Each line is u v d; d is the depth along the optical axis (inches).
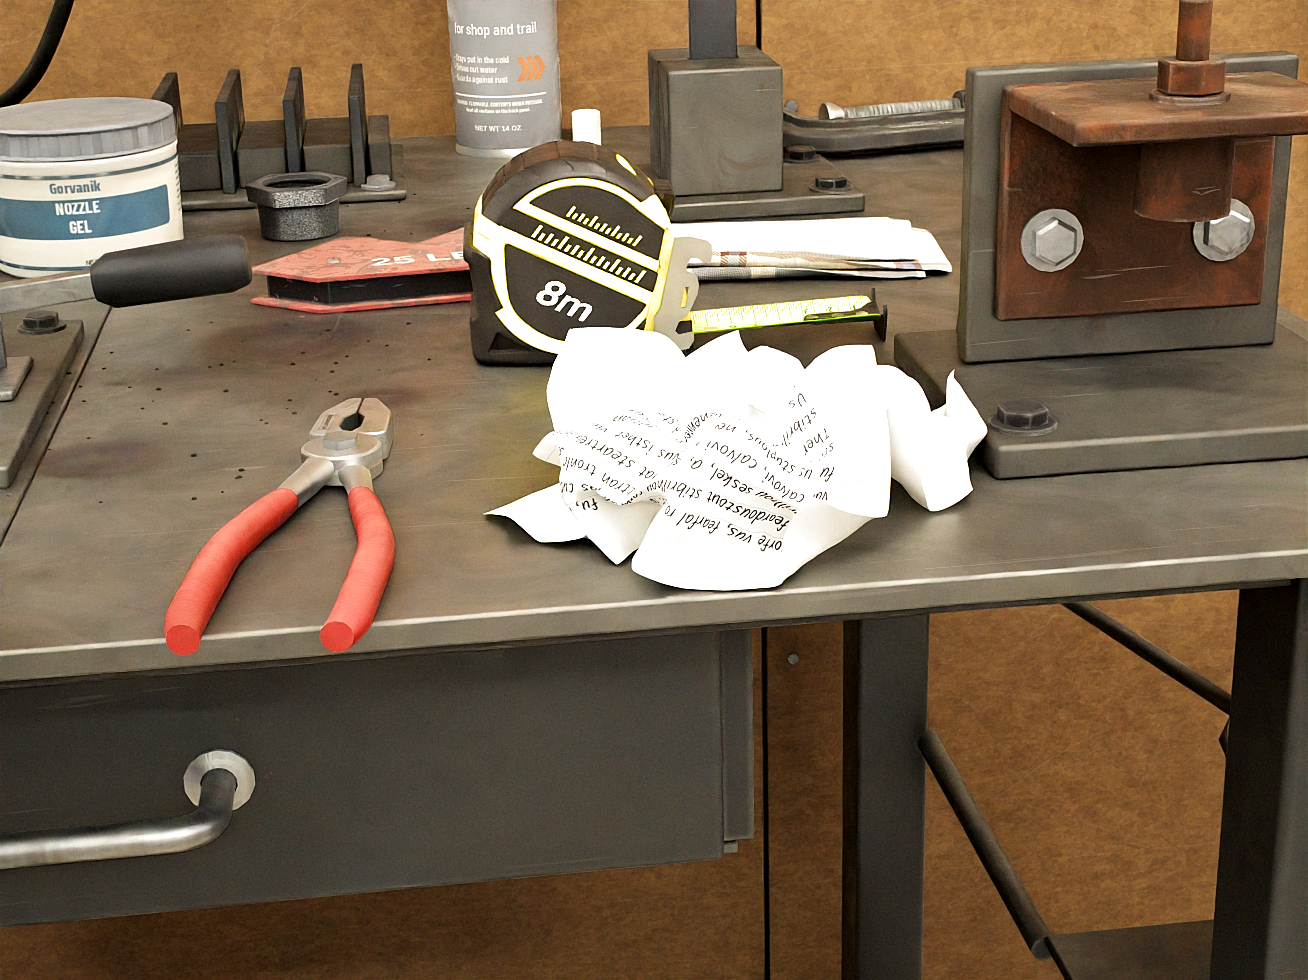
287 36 50.61
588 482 23.34
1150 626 59.71
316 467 26.04
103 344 33.20
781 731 59.27
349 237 37.18
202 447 28.15
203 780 25.76
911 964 56.79
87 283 29.65
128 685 25.38
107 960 58.90
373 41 50.93
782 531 23.32
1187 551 23.65
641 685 26.34
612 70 51.97
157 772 25.85
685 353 31.84
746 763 27.62
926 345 30.24
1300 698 26.37
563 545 24.34
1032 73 27.86
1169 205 26.26
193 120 51.01
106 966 58.96
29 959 58.54
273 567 23.93
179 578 23.69
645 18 51.63
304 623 22.37
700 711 26.59
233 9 50.21
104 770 25.74
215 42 50.43
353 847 26.59
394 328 33.66
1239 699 28.07
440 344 32.69
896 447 24.61
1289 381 28.11
